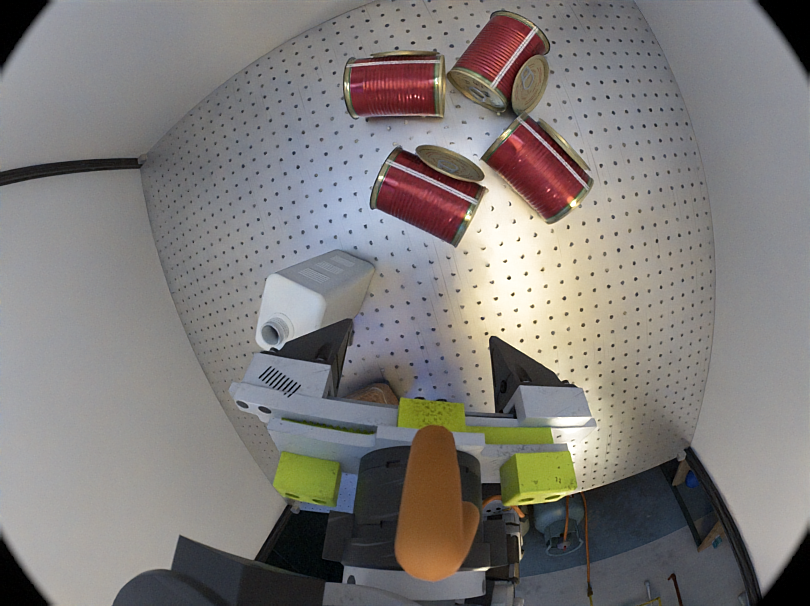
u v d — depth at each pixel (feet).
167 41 0.715
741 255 0.836
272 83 1.282
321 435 0.395
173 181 1.573
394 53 0.939
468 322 1.484
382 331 1.588
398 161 1.074
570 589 3.013
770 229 0.577
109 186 1.336
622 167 1.103
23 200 0.639
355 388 1.734
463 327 1.497
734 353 0.973
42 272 0.830
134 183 1.561
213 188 1.532
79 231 1.110
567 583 3.161
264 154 1.419
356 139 1.323
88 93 0.627
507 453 0.399
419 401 0.418
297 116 1.324
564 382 0.528
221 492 1.750
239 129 1.394
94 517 0.734
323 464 0.432
